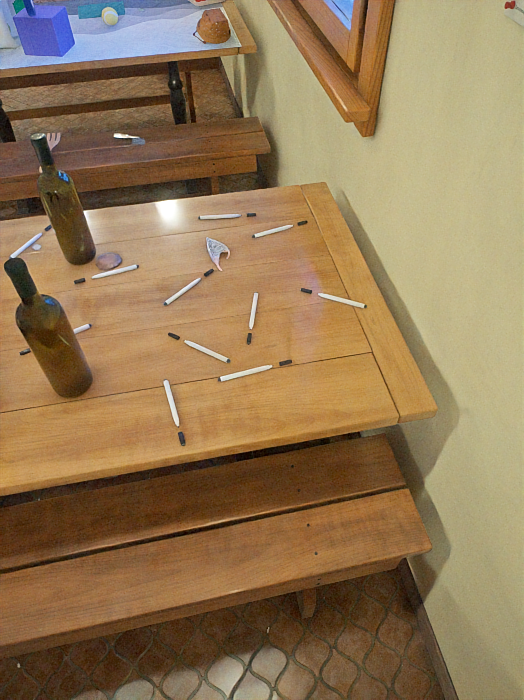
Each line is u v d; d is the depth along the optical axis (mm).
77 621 966
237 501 1115
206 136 2161
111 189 2715
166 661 1310
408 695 1256
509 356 768
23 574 1022
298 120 1770
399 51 958
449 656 1194
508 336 762
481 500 924
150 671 1296
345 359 989
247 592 1008
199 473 1159
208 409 919
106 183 2082
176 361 992
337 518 1087
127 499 1121
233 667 1299
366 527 1074
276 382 956
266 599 1403
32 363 994
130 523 1086
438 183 894
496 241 754
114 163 2029
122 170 2053
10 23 2007
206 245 1221
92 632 1007
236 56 2900
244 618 1372
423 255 995
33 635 952
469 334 872
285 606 1389
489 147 734
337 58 1221
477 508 943
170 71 2379
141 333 1041
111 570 1025
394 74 993
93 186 2081
